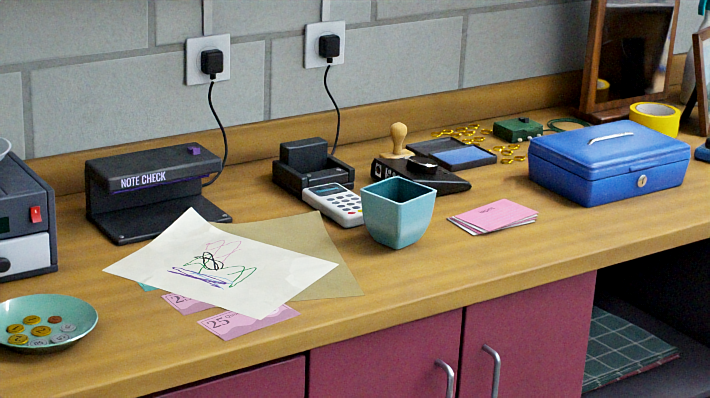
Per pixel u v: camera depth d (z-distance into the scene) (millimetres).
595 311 2660
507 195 2170
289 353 1684
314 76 2310
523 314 1942
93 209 1986
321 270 1856
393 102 2409
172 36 2120
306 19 2258
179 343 1635
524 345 1968
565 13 2610
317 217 2017
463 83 2520
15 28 1963
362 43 2346
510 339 1945
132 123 2135
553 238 2004
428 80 2465
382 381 1821
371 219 1934
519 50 2573
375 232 1943
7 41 1963
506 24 2530
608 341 2537
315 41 2271
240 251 1907
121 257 1872
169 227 1952
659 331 2607
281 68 2264
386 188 1974
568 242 1992
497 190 2190
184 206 2039
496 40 2529
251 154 2267
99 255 1875
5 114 2003
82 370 1560
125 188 1920
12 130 2019
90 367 1568
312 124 2320
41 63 2008
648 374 2437
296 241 1951
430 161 2186
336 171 2146
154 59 2117
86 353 1600
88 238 1931
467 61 2505
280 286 1801
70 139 2080
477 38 2500
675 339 2577
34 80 2010
